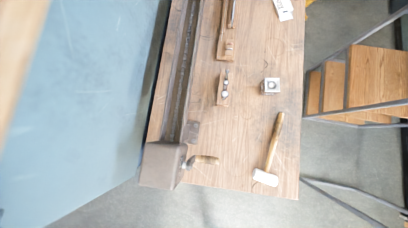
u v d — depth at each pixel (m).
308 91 1.298
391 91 0.855
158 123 0.561
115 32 0.359
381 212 1.178
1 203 0.196
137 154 0.531
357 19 1.436
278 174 0.514
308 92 1.295
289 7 0.598
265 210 1.219
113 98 0.379
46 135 0.239
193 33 0.489
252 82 0.568
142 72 0.500
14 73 0.110
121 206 1.277
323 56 1.396
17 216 0.215
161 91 0.580
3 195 0.197
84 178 0.321
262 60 0.580
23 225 0.223
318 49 1.408
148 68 0.537
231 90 0.567
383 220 1.169
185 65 0.460
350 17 1.443
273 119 0.543
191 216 1.239
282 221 1.201
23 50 0.113
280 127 0.513
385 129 1.271
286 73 0.567
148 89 0.555
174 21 0.625
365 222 1.173
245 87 0.567
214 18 0.618
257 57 0.583
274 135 0.513
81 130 0.300
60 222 1.281
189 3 0.507
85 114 0.305
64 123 0.265
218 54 0.575
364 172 1.228
